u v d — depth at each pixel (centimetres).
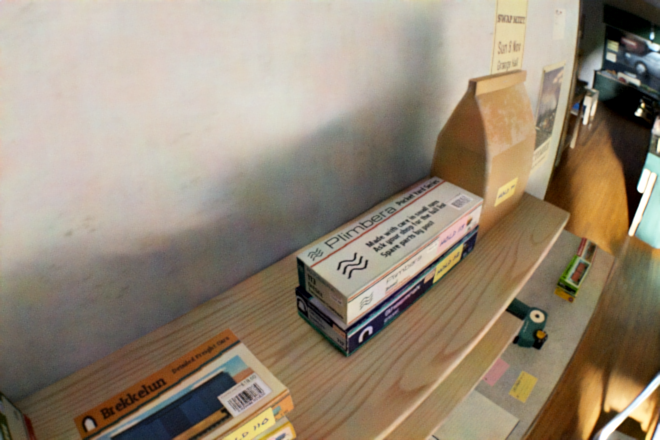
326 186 52.4
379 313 38.3
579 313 110.4
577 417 150.4
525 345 102.0
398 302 40.4
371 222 42.7
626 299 214.3
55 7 20.8
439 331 40.4
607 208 312.6
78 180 29.0
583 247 133.4
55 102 24.7
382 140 56.6
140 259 36.9
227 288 47.5
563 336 103.7
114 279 35.4
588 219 299.7
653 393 141.6
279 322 42.6
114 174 31.5
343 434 30.8
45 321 30.5
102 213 32.0
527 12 75.2
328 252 38.7
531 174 124.3
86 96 26.6
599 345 187.7
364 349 39.1
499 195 50.3
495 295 44.2
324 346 39.6
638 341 180.6
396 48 50.2
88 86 26.4
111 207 32.5
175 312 43.0
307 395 34.5
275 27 36.5
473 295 44.5
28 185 25.4
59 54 23.2
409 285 40.5
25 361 29.3
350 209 58.3
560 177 364.9
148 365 36.8
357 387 35.1
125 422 23.4
